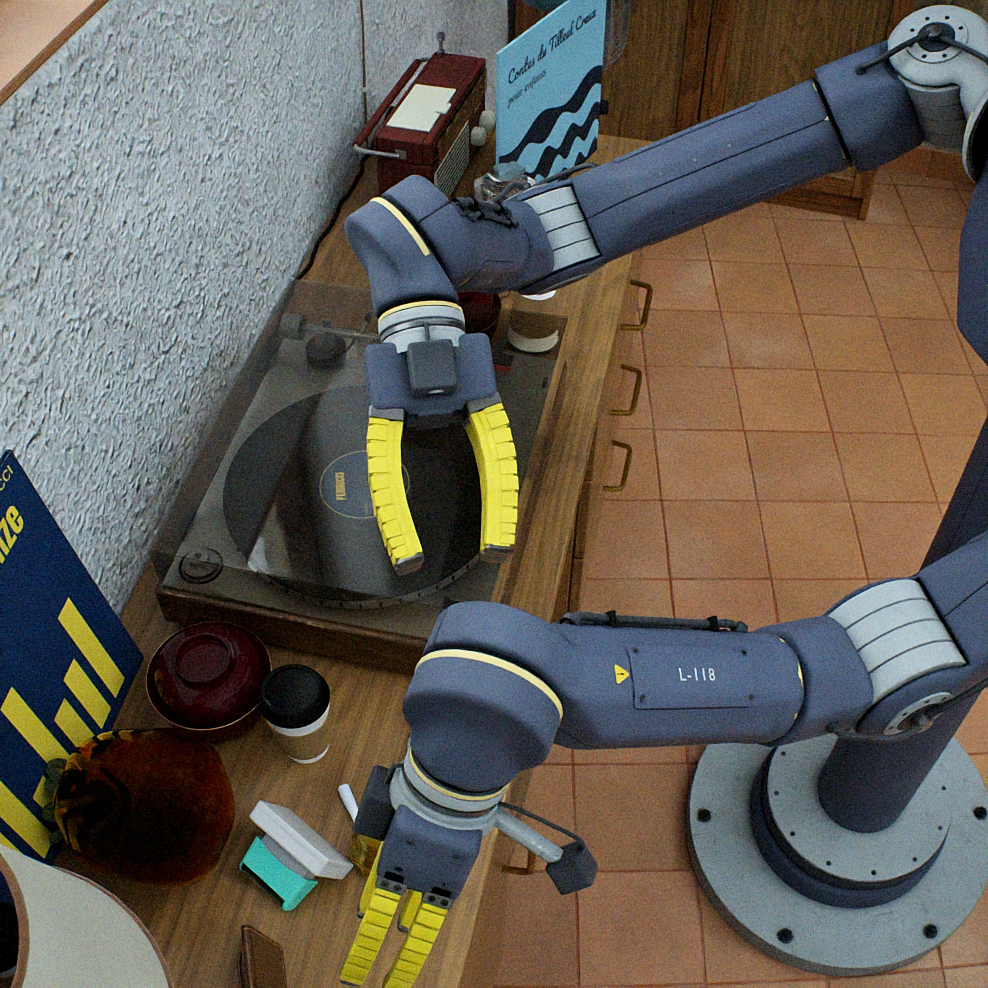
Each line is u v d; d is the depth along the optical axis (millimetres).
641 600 2187
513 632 640
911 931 1692
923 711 799
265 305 1536
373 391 813
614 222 1121
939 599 815
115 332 1128
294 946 985
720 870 1778
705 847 1806
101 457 1147
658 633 726
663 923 1769
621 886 1813
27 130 894
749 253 2887
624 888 1810
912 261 2879
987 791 1899
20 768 983
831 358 2628
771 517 2317
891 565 2232
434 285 824
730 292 2782
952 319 2728
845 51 2620
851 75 1018
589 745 692
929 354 2642
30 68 877
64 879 672
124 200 1091
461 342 824
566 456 1369
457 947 985
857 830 1710
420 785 673
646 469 2404
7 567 962
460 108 1641
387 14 1812
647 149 1109
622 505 2340
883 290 2797
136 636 1204
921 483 2374
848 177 2888
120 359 1150
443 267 840
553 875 699
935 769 1781
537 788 1933
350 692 1161
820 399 2539
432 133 1565
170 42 1109
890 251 2905
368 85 1792
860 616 809
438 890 687
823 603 2176
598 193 1122
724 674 723
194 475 1354
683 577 2221
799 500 2346
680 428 2480
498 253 972
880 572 2222
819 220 2992
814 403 2531
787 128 1049
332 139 1674
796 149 1052
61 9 942
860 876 1665
